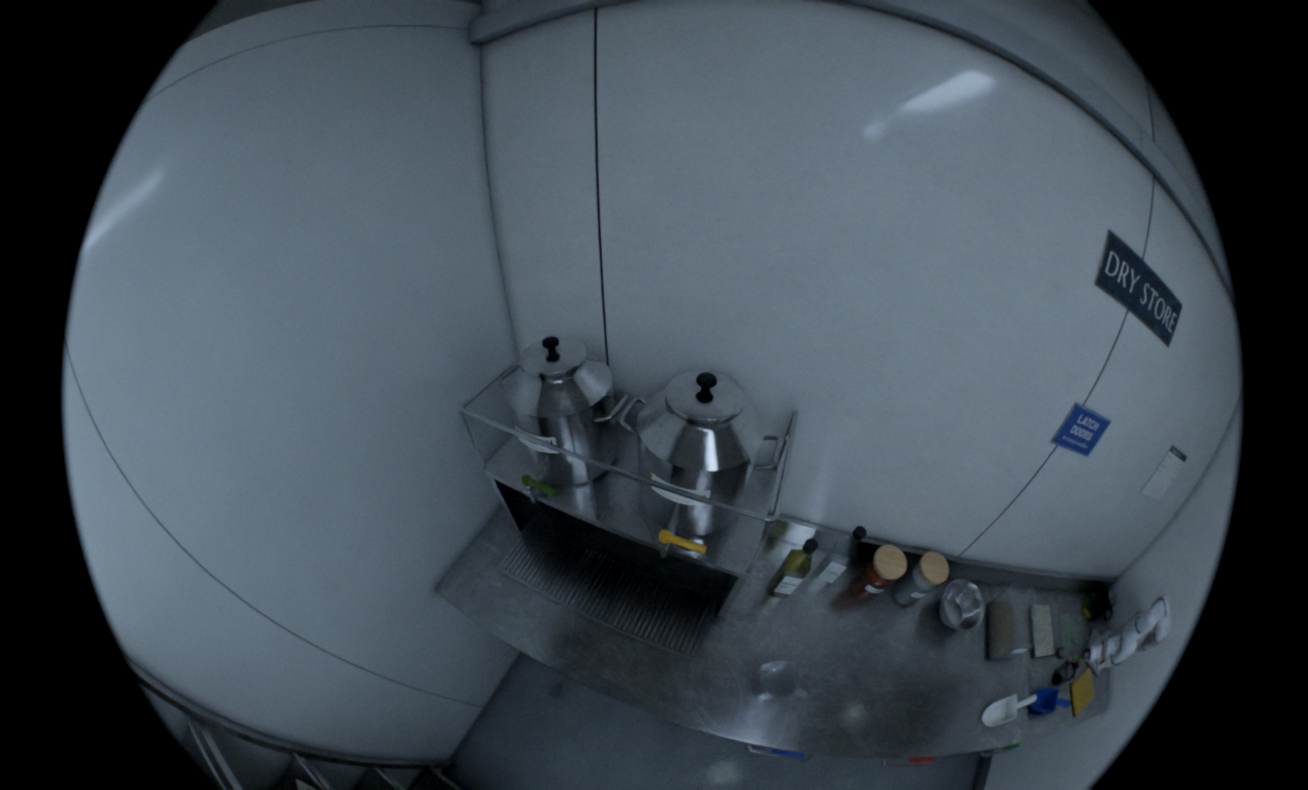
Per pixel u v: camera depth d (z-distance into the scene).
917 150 0.374
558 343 0.686
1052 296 0.362
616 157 0.583
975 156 0.325
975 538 0.723
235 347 0.295
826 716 0.578
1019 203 0.322
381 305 0.563
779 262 0.592
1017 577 0.690
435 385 0.752
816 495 0.877
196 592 0.180
